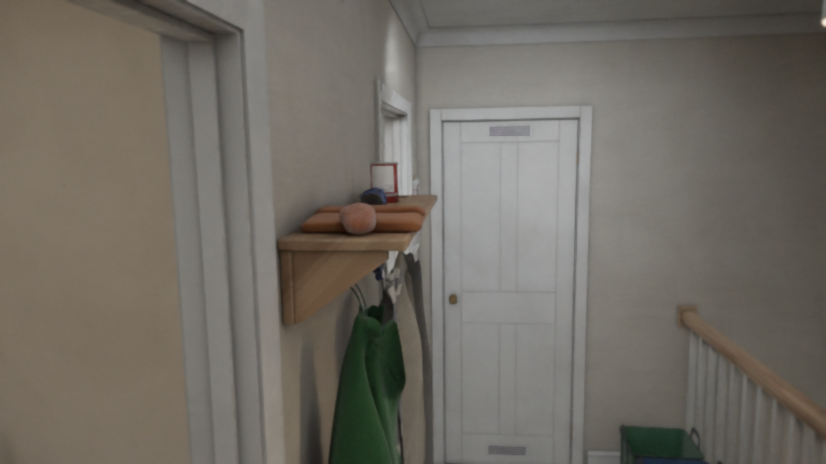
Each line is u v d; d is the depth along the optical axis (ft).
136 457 6.176
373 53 5.976
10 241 5.961
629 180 10.401
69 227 5.882
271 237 2.772
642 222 10.483
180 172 2.614
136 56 5.574
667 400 10.896
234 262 2.651
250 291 2.663
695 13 9.387
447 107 10.515
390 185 4.814
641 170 10.358
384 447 3.334
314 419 3.728
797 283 10.386
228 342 2.669
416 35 10.160
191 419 2.780
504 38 10.236
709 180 10.277
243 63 2.540
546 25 9.970
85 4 1.835
